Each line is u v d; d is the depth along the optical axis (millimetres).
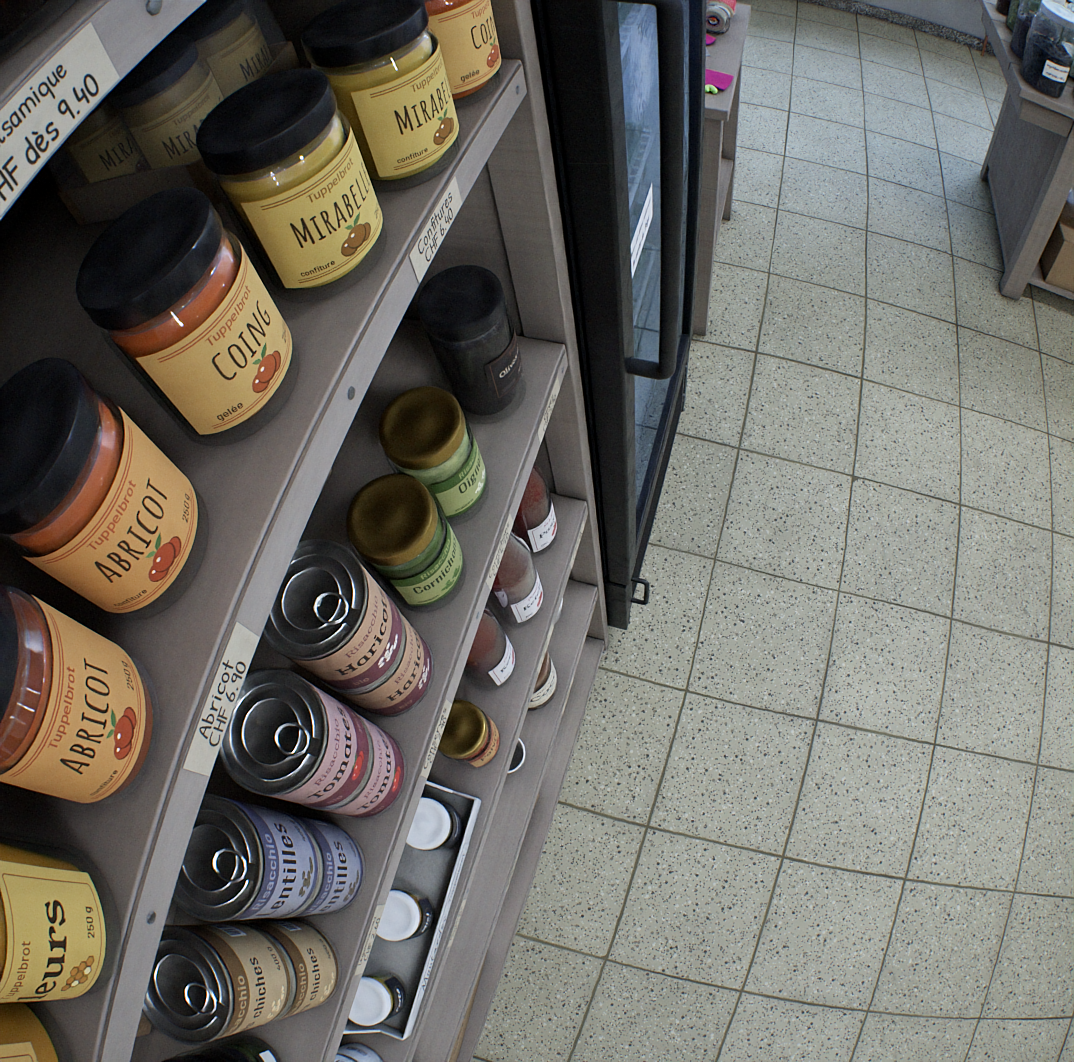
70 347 358
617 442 906
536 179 513
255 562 283
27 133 126
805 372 1846
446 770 850
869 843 1352
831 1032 1185
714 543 1684
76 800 227
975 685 1451
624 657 1601
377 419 678
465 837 787
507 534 631
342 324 328
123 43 143
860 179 2146
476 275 566
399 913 709
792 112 2331
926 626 1528
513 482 632
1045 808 1296
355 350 322
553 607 921
